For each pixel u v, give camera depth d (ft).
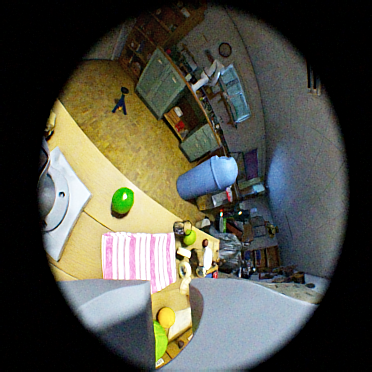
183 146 5.299
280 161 3.533
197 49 1.693
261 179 7.701
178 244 0.928
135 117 2.744
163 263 0.648
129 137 2.477
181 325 0.452
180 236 0.993
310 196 1.242
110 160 1.778
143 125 3.155
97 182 0.345
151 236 0.614
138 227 0.590
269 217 6.887
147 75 2.029
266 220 7.025
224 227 5.362
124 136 2.273
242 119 4.570
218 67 1.772
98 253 0.247
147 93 2.780
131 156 2.526
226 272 3.424
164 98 3.091
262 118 3.742
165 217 0.876
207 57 2.019
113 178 0.471
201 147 5.140
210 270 1.349
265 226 6.366
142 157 2.975
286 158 2.764
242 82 2.634
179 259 0.868
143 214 0.664
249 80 2.357
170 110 4.107
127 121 2.373
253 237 6.686
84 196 0.226
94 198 0.313
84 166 0.249
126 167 2.308
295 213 2.457
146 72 1.895
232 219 5.692
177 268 0.798
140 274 0.437
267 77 1.352
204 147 5.098
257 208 8.528
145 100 3.099
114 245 0.340
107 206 0.397
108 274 0.230
